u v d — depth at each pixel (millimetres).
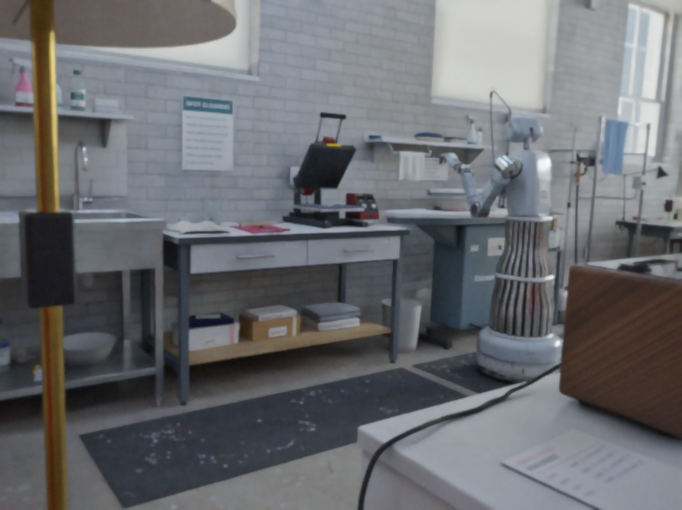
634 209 6200
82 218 3031
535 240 3357
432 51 4365
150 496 2114
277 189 3785
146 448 2467
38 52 599
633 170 6093
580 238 5722
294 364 3600
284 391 3161
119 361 2929
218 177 3549
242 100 3572
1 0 739
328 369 3532
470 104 4650
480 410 760
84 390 3078
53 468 659
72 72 3029
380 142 4093
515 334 3385
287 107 3750
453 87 4594
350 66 3977
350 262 3397
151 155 3308
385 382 3335
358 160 4115
